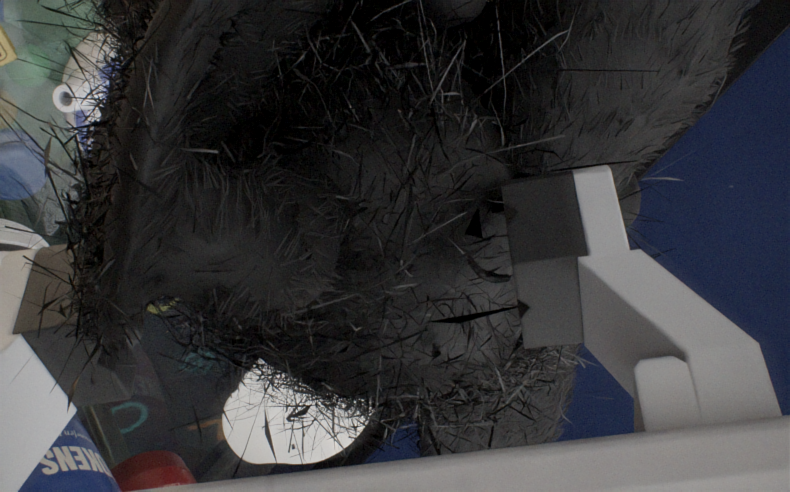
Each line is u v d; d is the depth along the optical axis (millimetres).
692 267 2287
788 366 2106
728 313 2210
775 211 2214
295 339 160
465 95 155
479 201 149
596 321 129
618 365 130
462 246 151
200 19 98
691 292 117
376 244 148
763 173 2253
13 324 134
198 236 107
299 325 157
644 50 153
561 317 134
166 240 105
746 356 110
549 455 98
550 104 155
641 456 96
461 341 159
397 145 144
